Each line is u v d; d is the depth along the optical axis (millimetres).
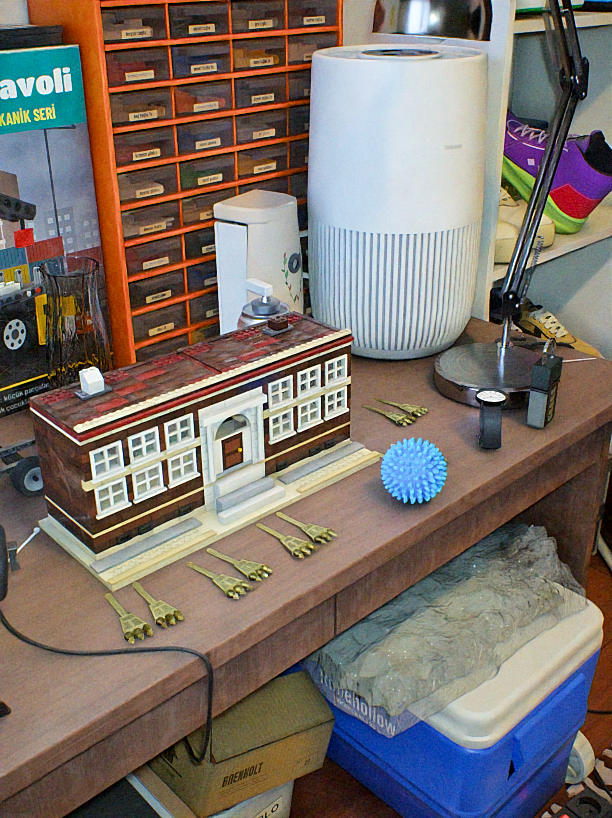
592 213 1715
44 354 1144
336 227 1188
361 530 905
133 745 788
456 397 1152
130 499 851
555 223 1572
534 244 1490
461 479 990
